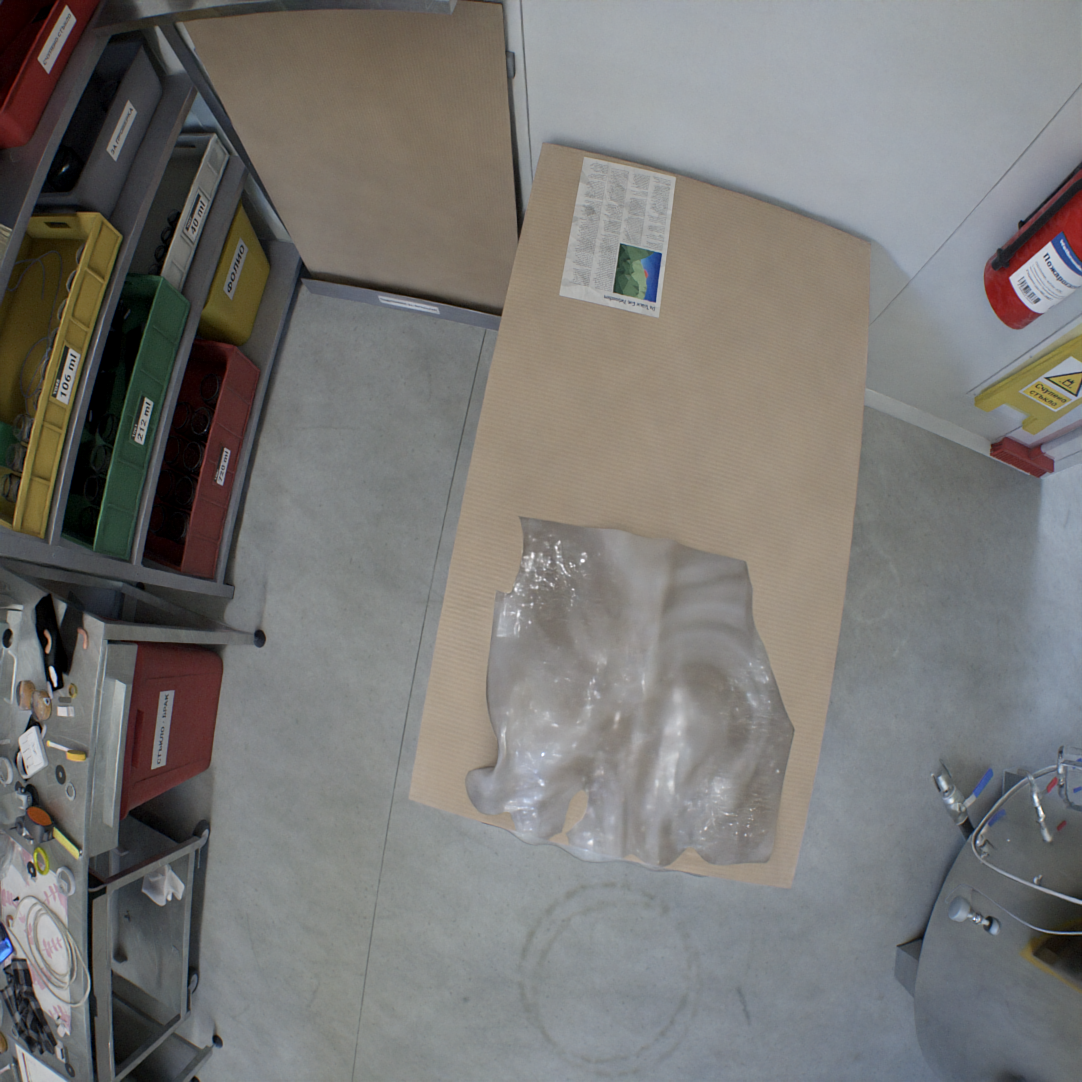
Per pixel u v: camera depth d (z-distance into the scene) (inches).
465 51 45.43
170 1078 75.03
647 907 78.74
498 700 49.29
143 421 57.55
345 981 77.66
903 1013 75.99
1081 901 45.61
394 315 87.06
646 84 45.98
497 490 50.90
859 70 37.15
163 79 50.00
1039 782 68.58
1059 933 46.33
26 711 46.65
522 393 51.70
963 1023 56.35
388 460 84.94
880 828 79.28
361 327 86.94
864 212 51.12
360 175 62.87
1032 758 79.67
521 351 52.08
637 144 53.22
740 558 50.22
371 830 79.99
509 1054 76.54
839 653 81.89
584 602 49.97
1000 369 63.99
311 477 84.82
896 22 31.94
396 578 83.35
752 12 36.16
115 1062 74.92
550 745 48.90
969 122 36.41
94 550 52.62
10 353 46.73
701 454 51.06
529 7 41.00
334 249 77.56
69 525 59.28
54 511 45.39
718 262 52.84
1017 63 29.45
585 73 46.51
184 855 71.84
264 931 78.33
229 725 81.40
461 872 79.41
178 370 61.32
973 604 82.30
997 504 83.79
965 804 74.09
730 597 49.93
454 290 81.42
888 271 57.45
